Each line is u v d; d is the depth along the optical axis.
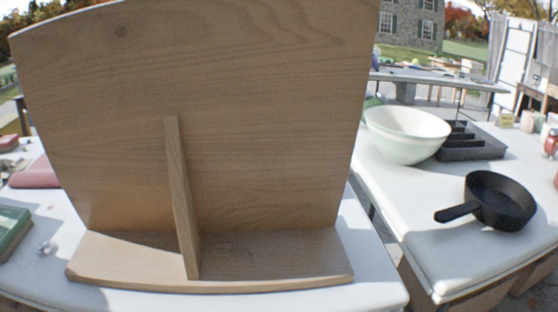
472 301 0.832
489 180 0.596
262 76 0.310
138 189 0.392
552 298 0.865
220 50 0.286
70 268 0.350
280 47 0.291
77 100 0.292
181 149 0.328
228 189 0.408
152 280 0.361
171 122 0.314
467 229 0.478
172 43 0.273
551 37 2.557
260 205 0.435
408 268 1.126
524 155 0.794
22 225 0.405
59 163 0.345
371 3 0.266
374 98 0.905
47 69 0.258
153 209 0.420
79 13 0.229
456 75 2.467
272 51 0.293
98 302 0.324
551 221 0.454
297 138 0.366
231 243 0.445
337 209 0.461
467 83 2.126
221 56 0.290
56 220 0.474
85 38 0.249
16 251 0.366
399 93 4.155
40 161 0.698
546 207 0.506
